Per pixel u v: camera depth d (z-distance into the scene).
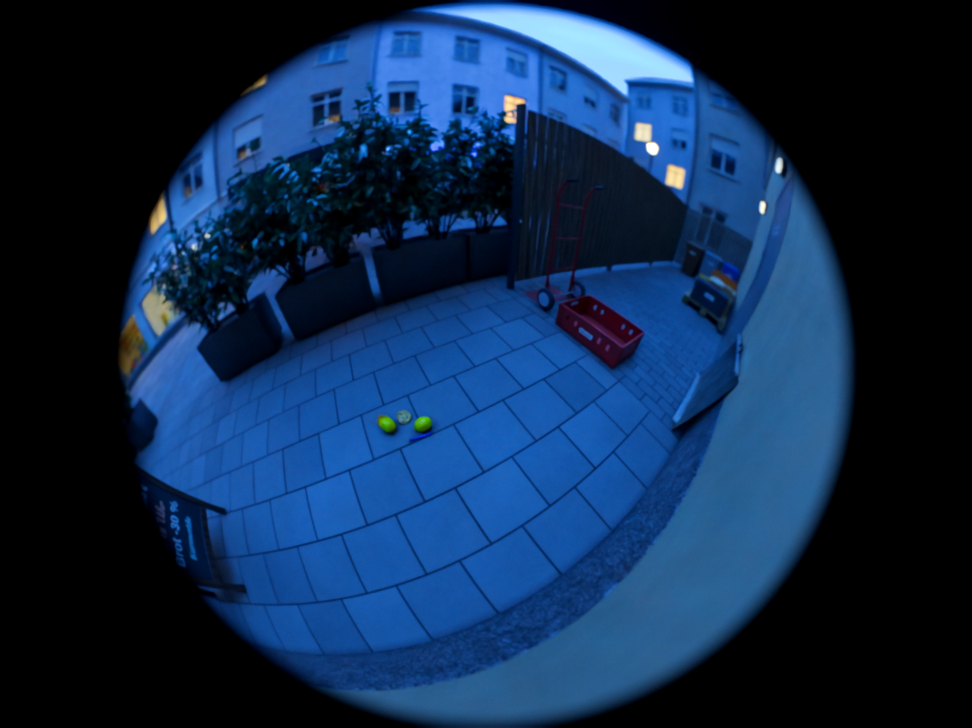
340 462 0.917
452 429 1.102
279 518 0.620
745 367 0.602
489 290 2.147
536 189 1.509
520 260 1.977
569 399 1.242
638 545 0.418
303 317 1.487
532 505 0.836
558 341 1.608
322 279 1.412
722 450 0.417
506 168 1.540
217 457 0.699
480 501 0.852
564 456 1.000
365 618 0.395
